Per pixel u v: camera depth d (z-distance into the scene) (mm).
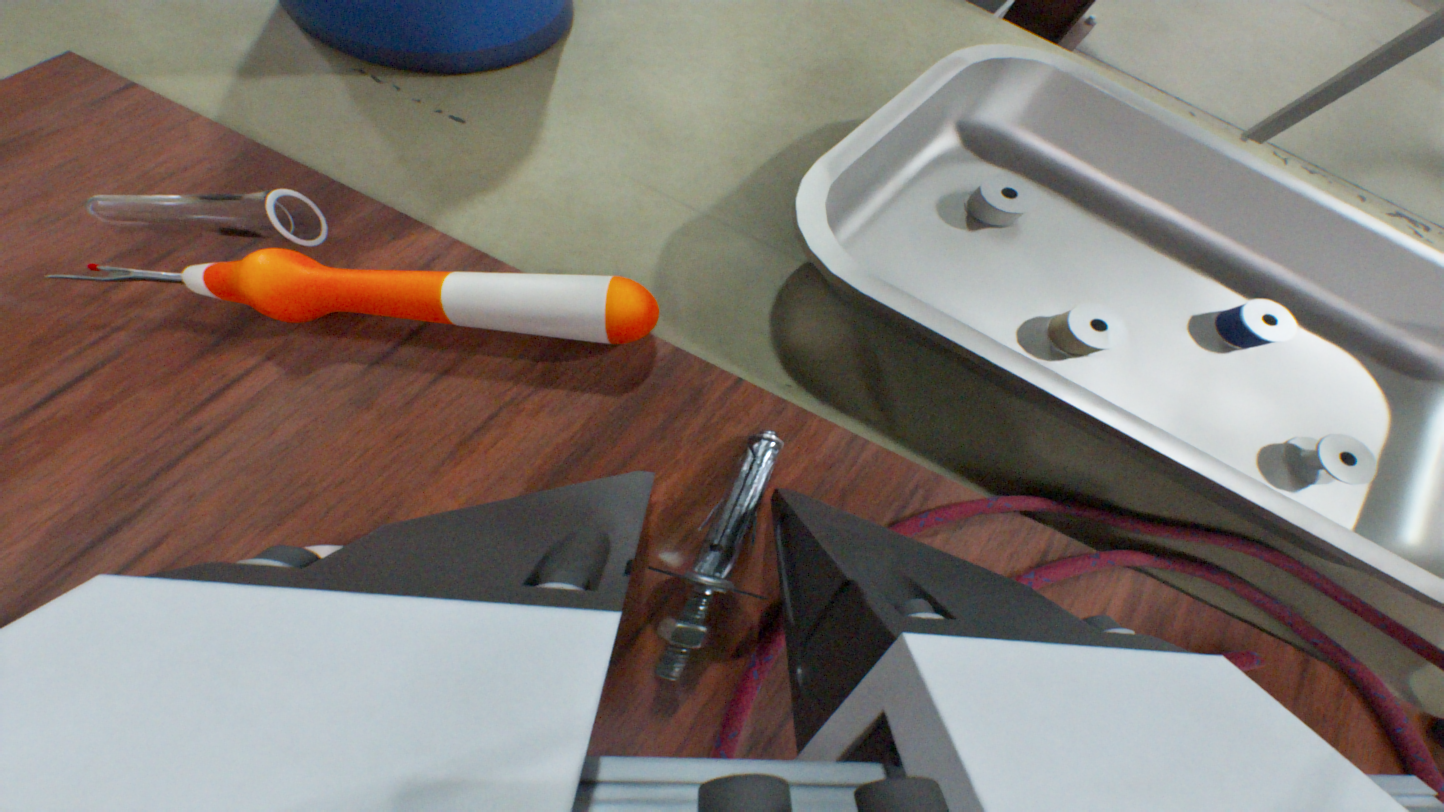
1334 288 162
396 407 113
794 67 171
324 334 116
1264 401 151
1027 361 112
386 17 129
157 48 136
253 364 112
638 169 148
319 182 128
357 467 108
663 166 149
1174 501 140
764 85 166
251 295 98
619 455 118
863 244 147
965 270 150
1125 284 158
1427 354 162
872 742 51
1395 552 137
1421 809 56
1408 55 960
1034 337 146
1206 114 1621
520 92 150
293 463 107
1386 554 110
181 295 114
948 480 128
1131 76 1624
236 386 110
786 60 171
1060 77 148
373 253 124
